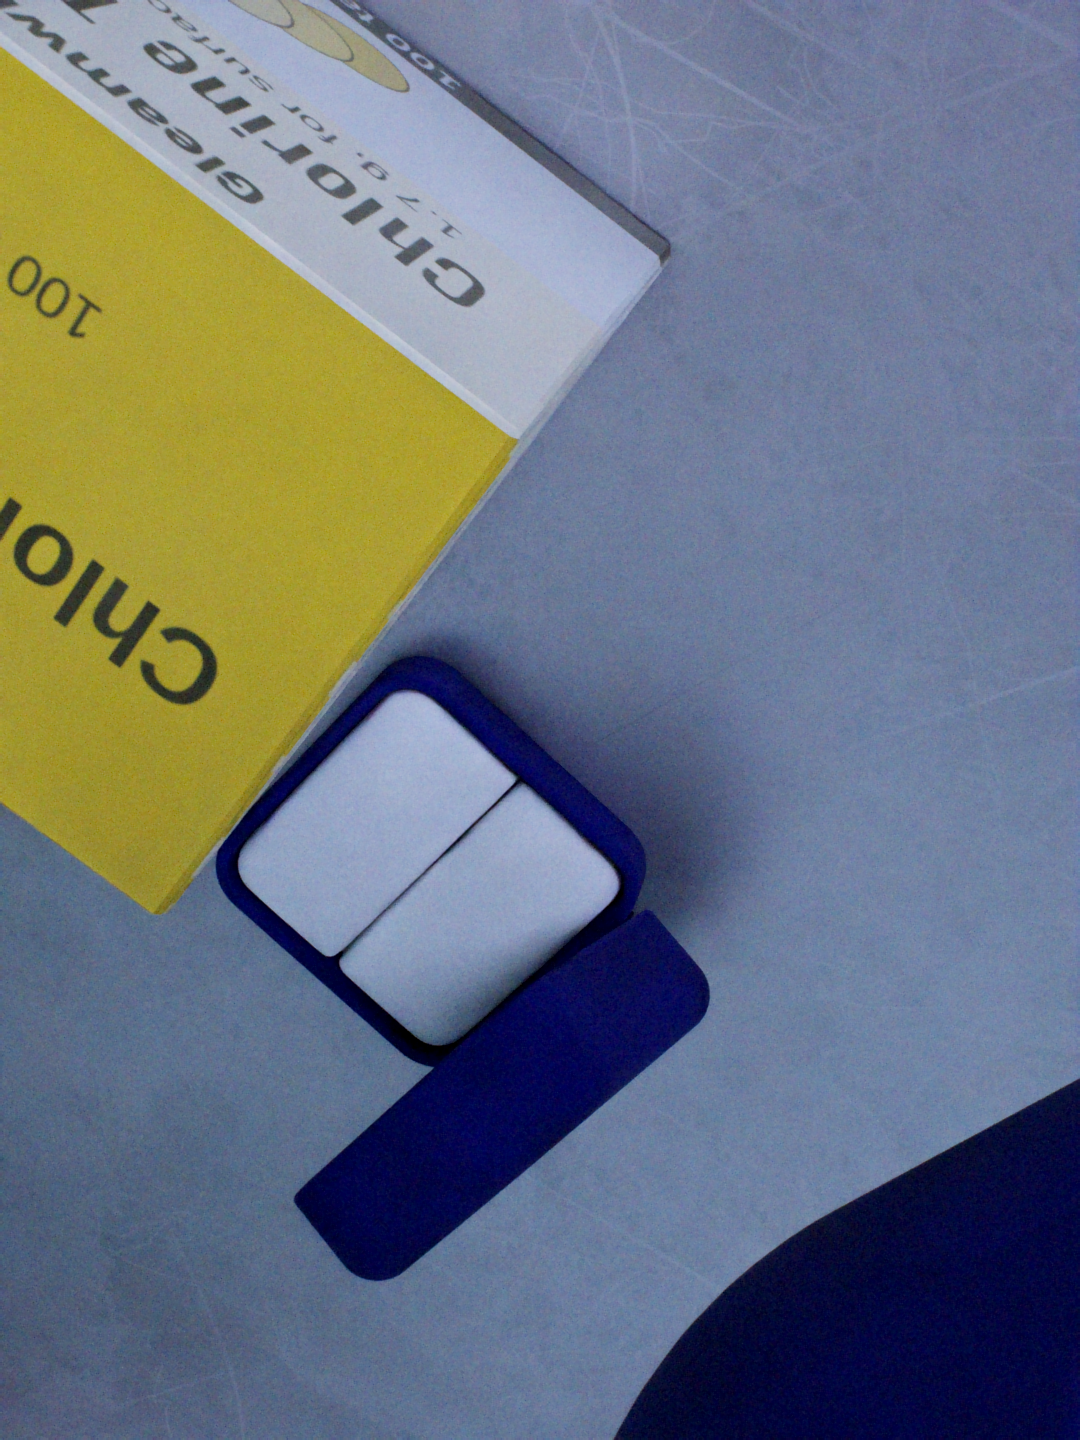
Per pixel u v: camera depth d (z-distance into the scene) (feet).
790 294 0.984
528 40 0.965
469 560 1.064
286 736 0.749
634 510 1.037
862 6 0.931
